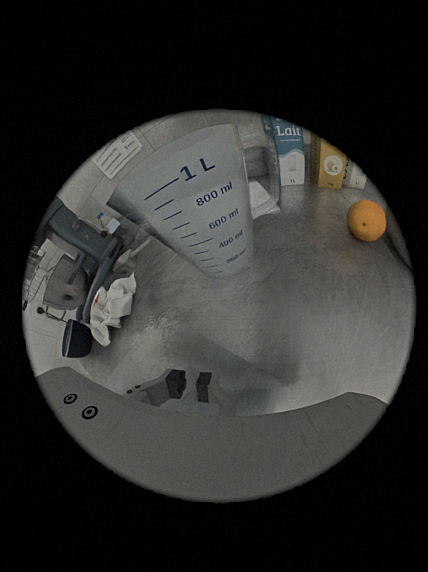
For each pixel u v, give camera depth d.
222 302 0.156
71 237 0.237
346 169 0.106
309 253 0.135
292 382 0.098
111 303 0.192
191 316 0.166
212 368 0.132
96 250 0.349
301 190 0.186
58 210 0.148
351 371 0.075
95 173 0.184
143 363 0.168
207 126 0.135
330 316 0.104
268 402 0.098
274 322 0.126
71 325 0.211
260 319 0.132
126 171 0.233
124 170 0.226
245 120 0.110
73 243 0.256
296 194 0.185
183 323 0.167
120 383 0.174
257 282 0.149
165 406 0.132
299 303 0.122
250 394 0.108
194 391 0.128
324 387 0.083
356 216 0.081
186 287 0.188
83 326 0.255
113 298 0.211
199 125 0.130
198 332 0.154
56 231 0.176
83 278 0.307
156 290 0.214
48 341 0.273
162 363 0.157
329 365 0.089
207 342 0.145
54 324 0.321
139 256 0.306
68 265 0.238
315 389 0.086
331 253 0.123
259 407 0.099
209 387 0.066
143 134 0.123
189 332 0.158
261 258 0.159
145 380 0.157
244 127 0.133
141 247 0.251
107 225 0.283
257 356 0.120
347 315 0.095
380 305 0.077
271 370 0.110
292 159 0.140
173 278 0.207
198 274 0.188
